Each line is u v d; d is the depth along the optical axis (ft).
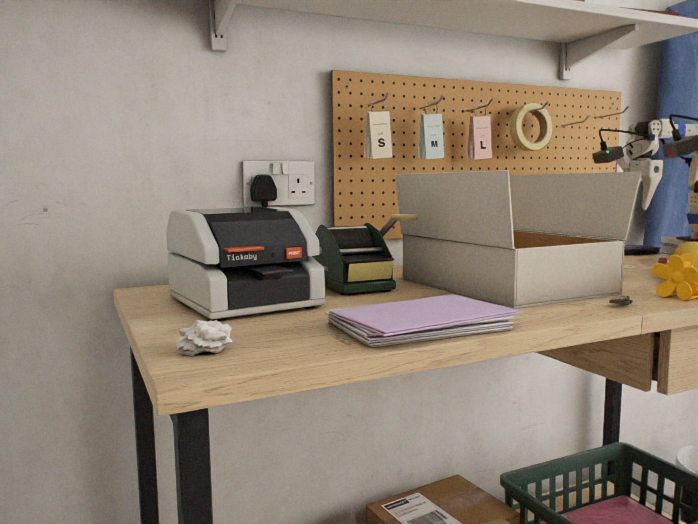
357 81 3.847
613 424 5.090
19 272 3.202
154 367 1.904
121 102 3.316
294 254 2.686
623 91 4.962
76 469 3.451
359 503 4.326
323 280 2.747
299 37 3.710
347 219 3.936
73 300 3.333
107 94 3.281
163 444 3.649
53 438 3.377
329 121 3.864
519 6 3.593
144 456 3.395
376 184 3.998
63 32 3.156
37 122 3.153
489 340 2.221
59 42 3.153
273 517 4.036
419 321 2.165
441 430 4.571
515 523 3.959
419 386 4.431
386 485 4.410
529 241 3.578
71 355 3.364
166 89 3.410
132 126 3.356
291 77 3.719
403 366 2.068
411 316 2.247
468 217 2.916
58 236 3.260
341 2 3.467
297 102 3.755
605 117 4.825
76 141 3.243
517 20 3.904
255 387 1.839
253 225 2.674
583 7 3.712
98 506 3.530
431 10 3.650
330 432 4.147
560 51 4.622
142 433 3.374
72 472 3.444
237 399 1.819
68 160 3.236
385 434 4.352
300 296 2.692
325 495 4.194
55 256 3.267
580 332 2.422
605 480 4.735
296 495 4.092
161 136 3.429
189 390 1.751
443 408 4.554
